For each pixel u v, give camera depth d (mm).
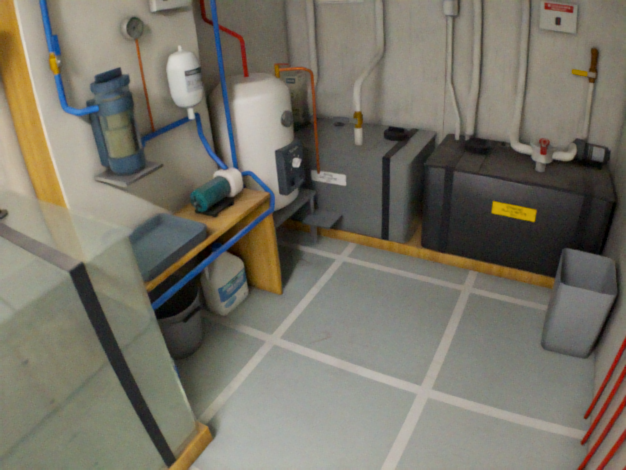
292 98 2517
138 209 1539
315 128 2051
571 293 1440
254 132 1855
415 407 1470
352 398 1530
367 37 2276
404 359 1668
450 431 1367
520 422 1354
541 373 1522
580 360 1542
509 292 1945
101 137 1279
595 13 1635
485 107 2156
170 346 1677
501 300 1904
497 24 1908
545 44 1837
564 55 1814
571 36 1750
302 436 1406
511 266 1996
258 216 1871
